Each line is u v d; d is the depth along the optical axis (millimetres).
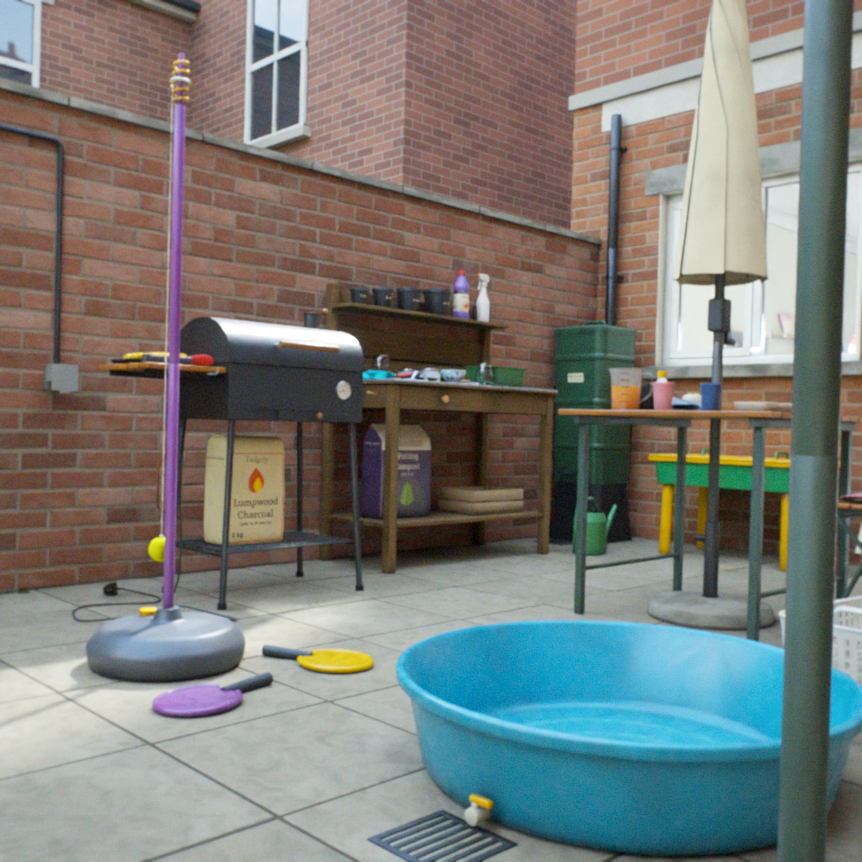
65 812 1545
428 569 4233
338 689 2302
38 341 3485
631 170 5751
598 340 5319
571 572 4259
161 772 1729
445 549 4922
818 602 951
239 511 3397
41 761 1770
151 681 2305
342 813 1570
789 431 5012
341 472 4514
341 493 4520
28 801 1585
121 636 2350
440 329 4958
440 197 4894
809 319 953
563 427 5492
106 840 1447
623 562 3487
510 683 2155
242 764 1783
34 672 2377
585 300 5844
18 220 3421
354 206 4528
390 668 2509
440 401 4257
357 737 1951
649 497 5635
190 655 2325
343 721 2053
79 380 3601
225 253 4031
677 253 3298
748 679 2044
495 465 5295
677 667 2158
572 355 5438
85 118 3588
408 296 4577
